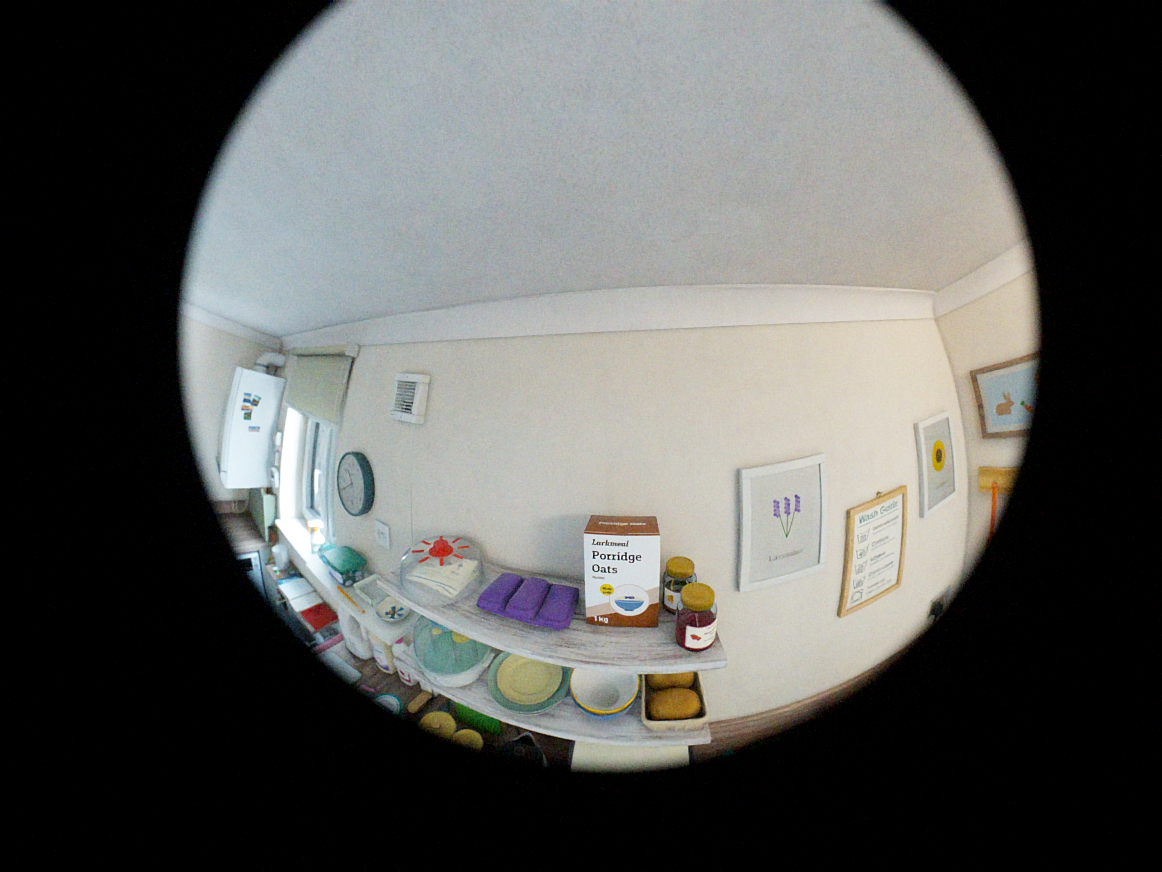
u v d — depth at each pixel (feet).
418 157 0.644
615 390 1.781
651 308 1.892
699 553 1.257
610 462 1.591
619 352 1.886
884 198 0.680
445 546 1.114
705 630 0.626
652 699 0.517
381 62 0.281
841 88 0.352
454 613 0.731
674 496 1.445
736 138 0.647
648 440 1.617
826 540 1.045
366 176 0.634
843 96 0.372
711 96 0.517
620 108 0.587
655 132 0.668
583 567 1.308
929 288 1.319
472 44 0.337
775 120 0.544
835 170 0.653
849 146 0.530
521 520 1.481
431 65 0.355
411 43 0.271
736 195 0.907
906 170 0.493
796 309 1.757
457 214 0.979
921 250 0.903
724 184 0.859
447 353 2.093
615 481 1.536
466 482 1.623
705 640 0.601
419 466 1.701
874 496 1.103
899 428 1.242
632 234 1.211
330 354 2.377
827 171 0.672
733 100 0.515
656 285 1.734
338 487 1.529
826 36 0.230
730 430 1.559
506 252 1.314
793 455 1.404
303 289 1.304
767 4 0.216
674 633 0.731
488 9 0.257
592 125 0.646
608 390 1.787
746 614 0.981
